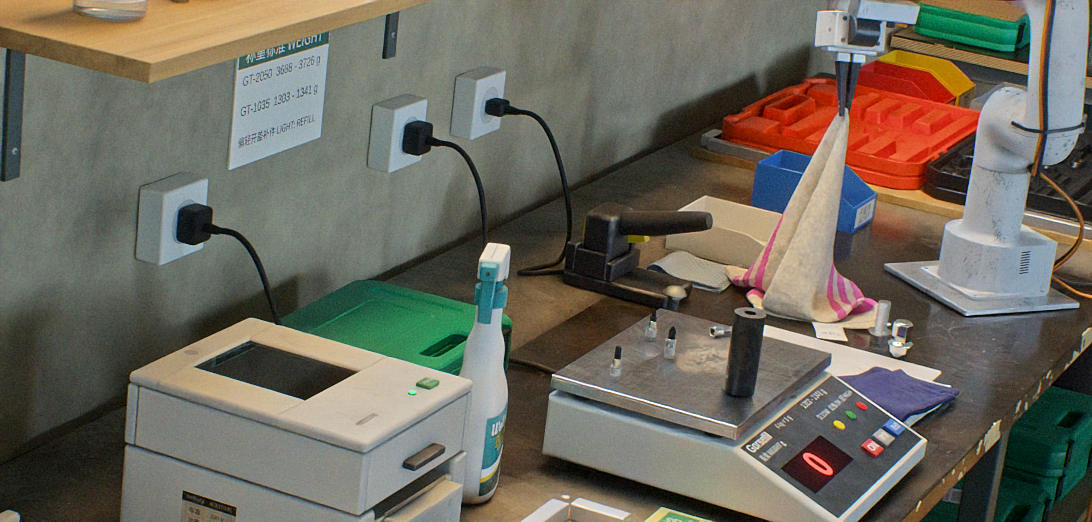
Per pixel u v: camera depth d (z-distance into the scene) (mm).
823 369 2786
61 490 2465
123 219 2642
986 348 3201
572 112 3659
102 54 2165
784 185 3650
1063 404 4346
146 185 2660
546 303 3175
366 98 3069
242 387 2302
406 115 3103
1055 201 3714
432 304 2939
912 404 2916
